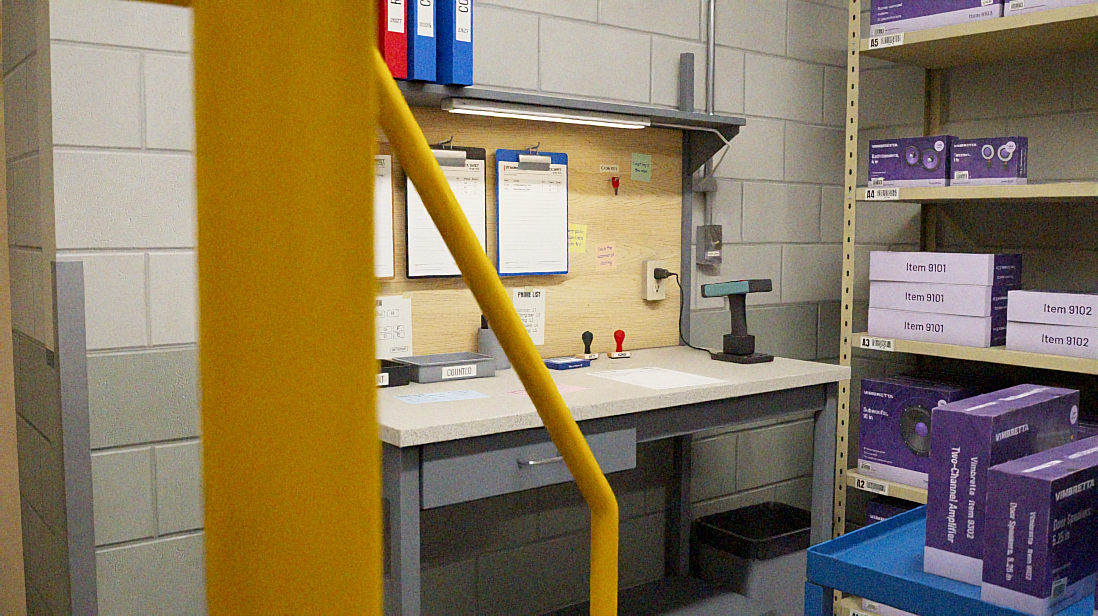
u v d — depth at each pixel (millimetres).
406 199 2288
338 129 127
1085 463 1227
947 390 2762
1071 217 2875
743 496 3213
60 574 2030
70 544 1942
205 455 133
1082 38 2615
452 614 2532
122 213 1963
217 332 127
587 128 2642
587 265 2677
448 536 2508
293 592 129
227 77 124
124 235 1968
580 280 2665
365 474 135
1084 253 2850
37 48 1957
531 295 2566
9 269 2338
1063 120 2878
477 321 2468
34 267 2078
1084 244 2849
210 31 124
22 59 2092
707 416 2224
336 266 128
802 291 3326
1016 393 1434
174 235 2030
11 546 2405
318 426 128
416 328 2360
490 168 2458
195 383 2079
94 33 1903
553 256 2564
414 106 2313
